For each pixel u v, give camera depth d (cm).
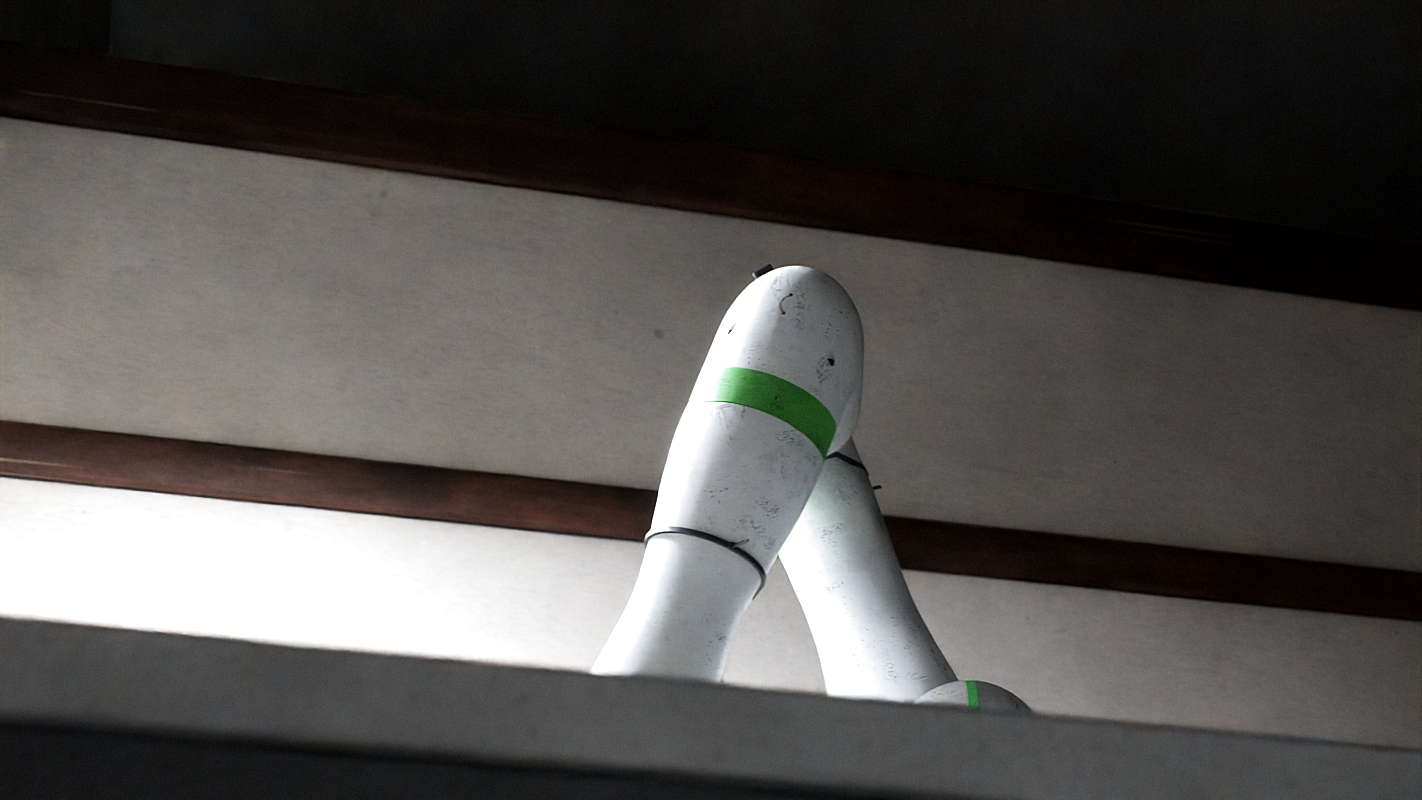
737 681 291.9
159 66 318.4
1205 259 350.1
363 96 324.9
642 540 299.0
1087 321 339.3
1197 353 341.5
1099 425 329.3
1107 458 326.5
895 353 326.7
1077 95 587.4
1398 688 318.2
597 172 328.5
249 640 58.0
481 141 326.0
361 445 296.1
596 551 296.7
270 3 545.4
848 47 571.0
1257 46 584.9
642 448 307.0
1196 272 348.4
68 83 312.9
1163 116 594.3
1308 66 590.3
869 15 566.3
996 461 321.1
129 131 312.3
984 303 336.0
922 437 320.0
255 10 546.0
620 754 59.2
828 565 166.3
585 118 574.4
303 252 309.8
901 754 61.6
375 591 285.5
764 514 149.3
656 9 558.4
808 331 154.9
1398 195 618.4
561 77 566.6
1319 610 321.8
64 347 292.5
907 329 329.6
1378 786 65.5
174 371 294.8
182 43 548.9
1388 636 322.5
